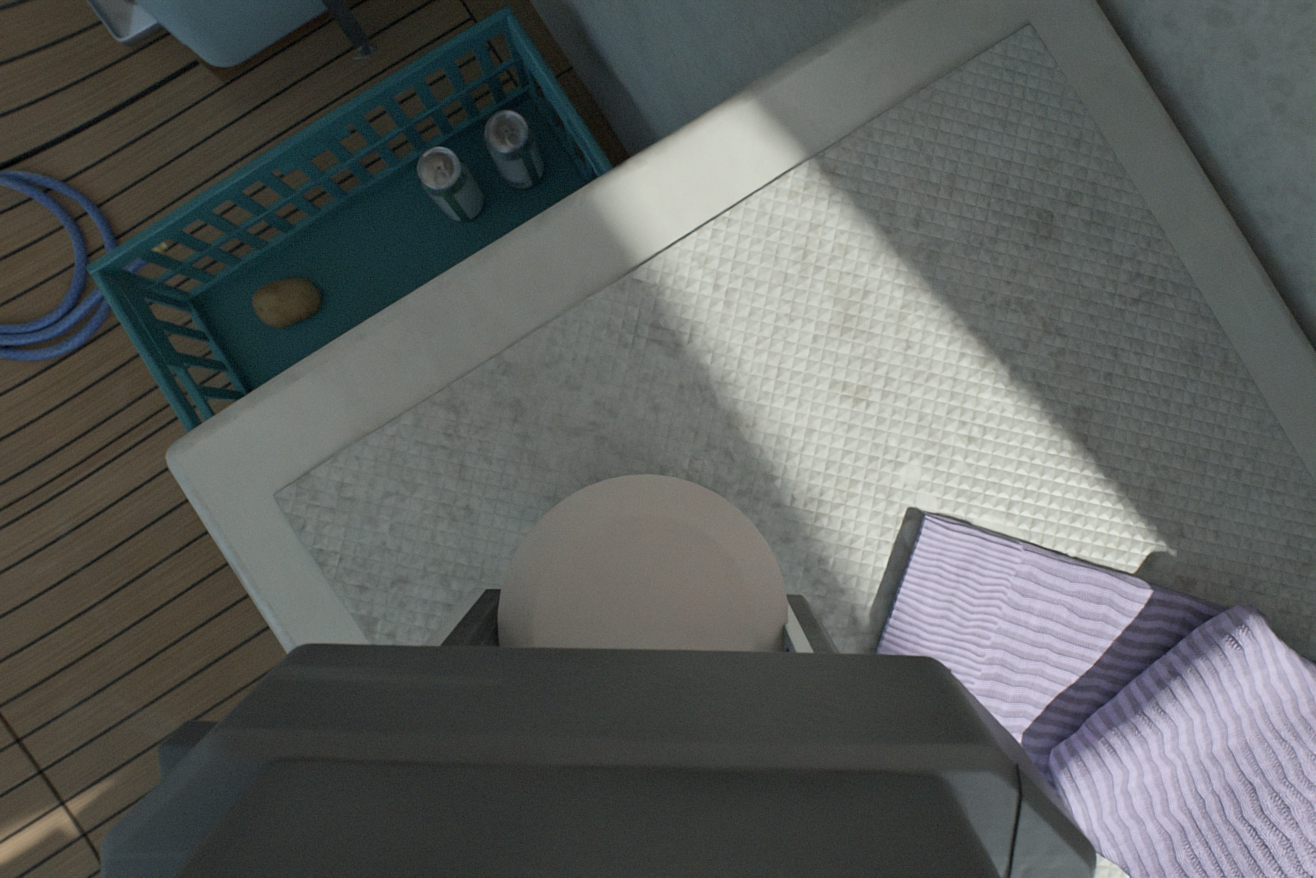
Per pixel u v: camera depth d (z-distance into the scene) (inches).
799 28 19.46
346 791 3.26
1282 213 10.36
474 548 10.00
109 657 44.88
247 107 45.83
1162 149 10.65
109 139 45.36
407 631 9.94
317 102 46.06
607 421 10.12
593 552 5.80
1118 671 10.19
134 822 3.53
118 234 45.30
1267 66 9.46
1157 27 10.42
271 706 3.69
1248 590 10.55
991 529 10.37
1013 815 3.55
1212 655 9.51
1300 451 10.68
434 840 3.00
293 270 45.37
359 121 38.55
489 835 3.04
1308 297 10.74
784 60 21.24
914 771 3.49
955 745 3.56
